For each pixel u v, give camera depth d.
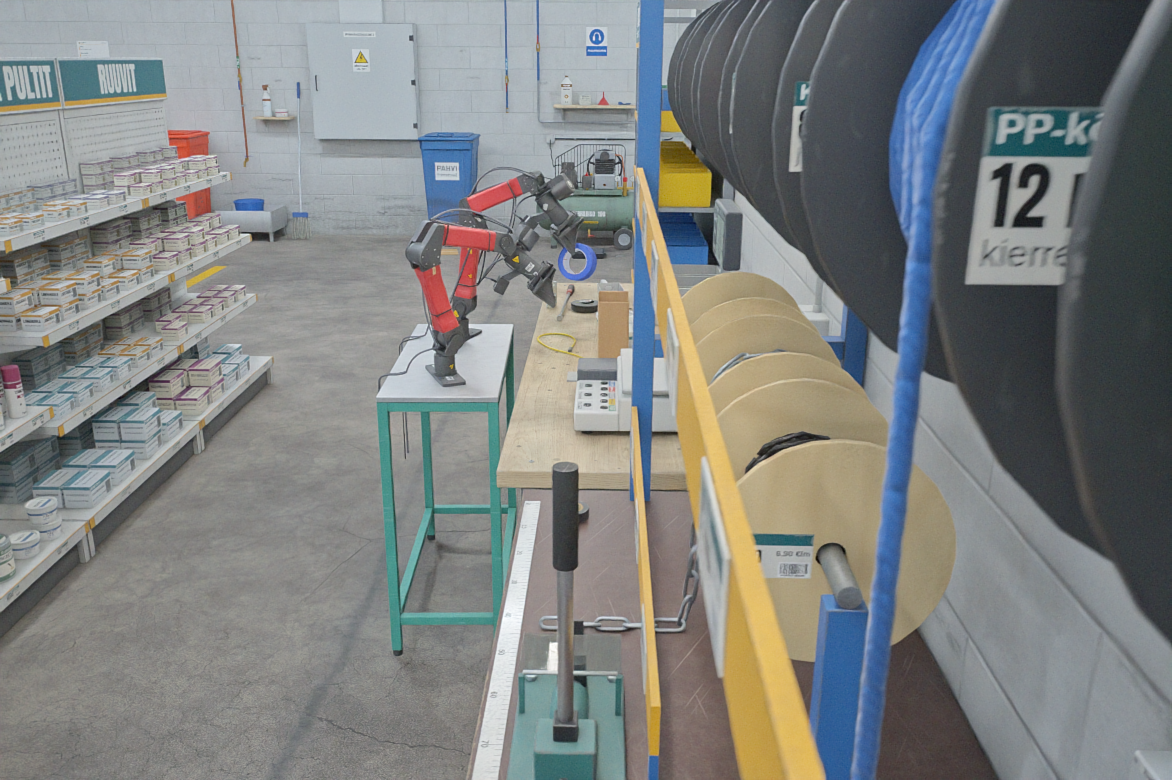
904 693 1.341
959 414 1.340
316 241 9.587
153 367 4.095
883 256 0.502
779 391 1.146
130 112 4.653
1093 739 0.966
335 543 3.661
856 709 0.959
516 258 2.915
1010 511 1.168
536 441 2.209
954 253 0.289
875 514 0.981
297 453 4.486
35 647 3.013
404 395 2.732
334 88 9.340
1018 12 0.268
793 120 0.567
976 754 1.224
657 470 2.058
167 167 4.474
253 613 3.200
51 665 2.924
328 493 4.078
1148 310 0.203
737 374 1.254
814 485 0.973
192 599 3.281
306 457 4.442
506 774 1.185
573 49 9.339
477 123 9.571
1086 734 0.980
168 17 9.342
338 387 5.379
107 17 9.356
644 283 1.781
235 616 3.183
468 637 3.074
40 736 2.621
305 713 2.716
